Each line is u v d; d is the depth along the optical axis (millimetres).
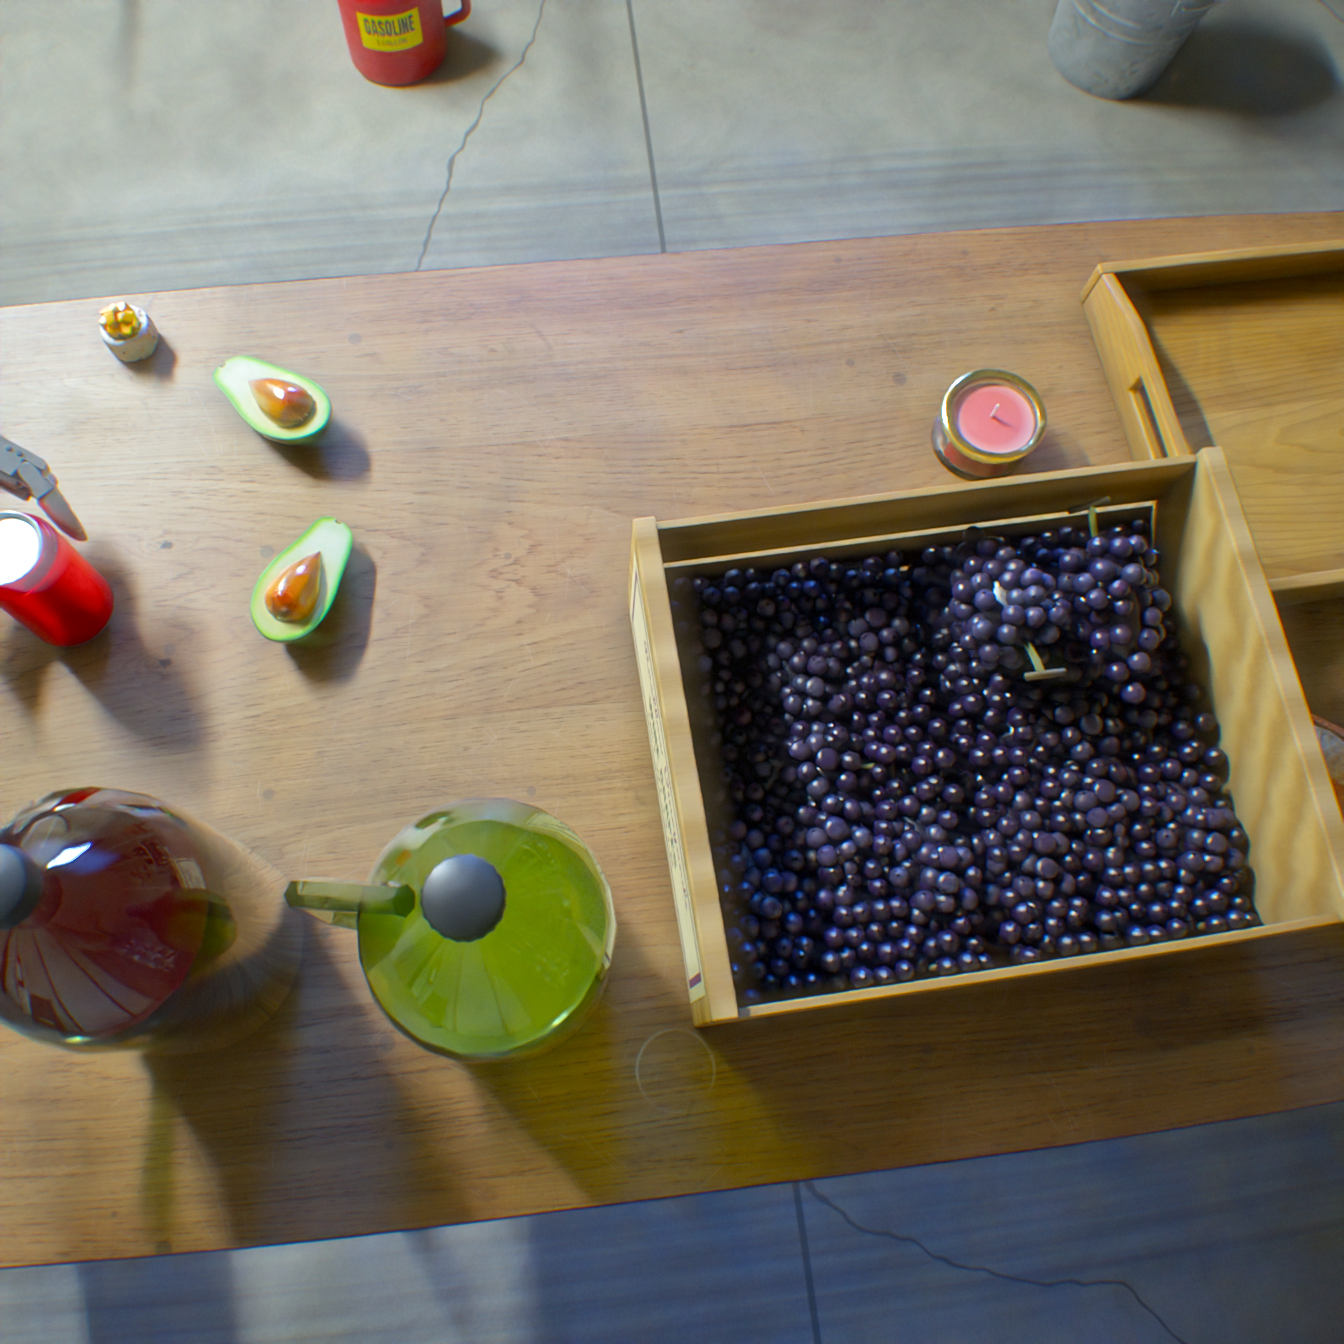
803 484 969
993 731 857
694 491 964
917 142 2001
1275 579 908
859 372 1003
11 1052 812
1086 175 1993
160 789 873
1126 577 808
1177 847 830
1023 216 1961
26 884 541
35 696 891
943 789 829
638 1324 1434
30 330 989
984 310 1027
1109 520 911
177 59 2006
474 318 1007
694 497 962
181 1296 1424
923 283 1033
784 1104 820
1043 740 845
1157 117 2040
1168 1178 1506
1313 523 964
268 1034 822
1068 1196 1496
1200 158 2015
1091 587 813
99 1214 782
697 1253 1461
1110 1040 841
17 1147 793
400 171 1946
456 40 2036
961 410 954
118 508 941
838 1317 1444
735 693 846
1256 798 810
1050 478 821
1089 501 869
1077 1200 1495
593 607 929
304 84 1996
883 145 1996
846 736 837
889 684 852
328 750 886
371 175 1942
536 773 886
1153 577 837
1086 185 1986
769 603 858
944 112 2023
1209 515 823
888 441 984
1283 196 1998
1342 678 933
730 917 798
